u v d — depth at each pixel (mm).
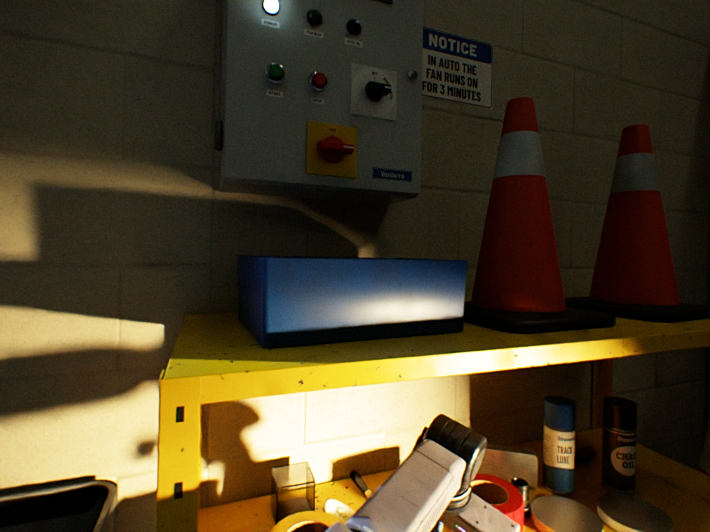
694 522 789
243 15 695
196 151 806
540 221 753
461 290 650
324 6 749
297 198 883
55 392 720
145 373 774
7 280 694
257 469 853
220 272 824
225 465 829
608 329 707
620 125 1268
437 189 1019
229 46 686
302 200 887
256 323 557
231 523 761
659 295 873
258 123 705
